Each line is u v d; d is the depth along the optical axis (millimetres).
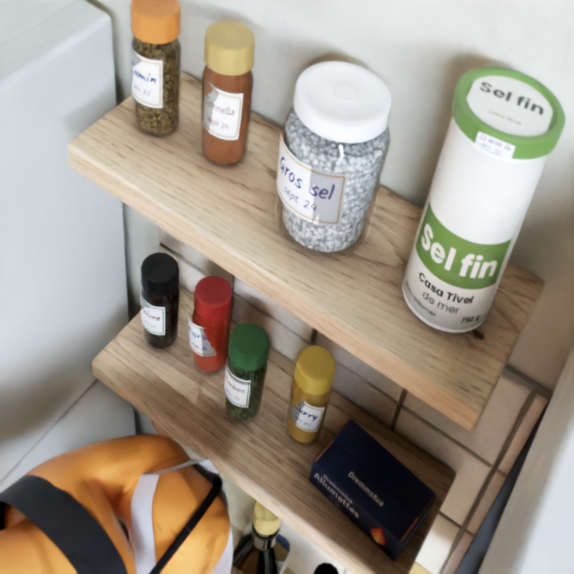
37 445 877
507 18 506
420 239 513
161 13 563
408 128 597
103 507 587
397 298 550
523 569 274
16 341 753
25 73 613
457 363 520
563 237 568
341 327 532
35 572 524
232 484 1065
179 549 604
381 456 726
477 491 763
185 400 777
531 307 561
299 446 760
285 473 740
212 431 758
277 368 816
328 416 786
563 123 440
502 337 539
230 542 660
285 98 653
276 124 675
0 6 661
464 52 536
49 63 631
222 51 545
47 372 827
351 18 574
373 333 527
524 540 283
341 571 1014
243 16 633
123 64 751
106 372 786
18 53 623
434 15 535
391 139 612
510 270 582
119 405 1019
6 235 673
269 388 798
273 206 593
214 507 629
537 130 436
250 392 735
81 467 601
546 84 514
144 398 772
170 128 629
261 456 748
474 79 460
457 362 520
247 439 758
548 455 335
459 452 748
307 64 621
